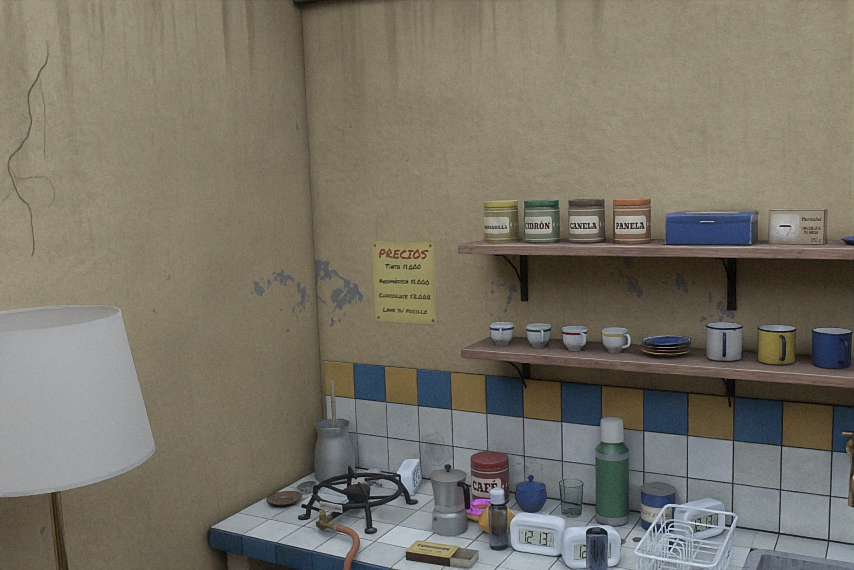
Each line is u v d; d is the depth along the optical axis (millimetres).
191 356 2265
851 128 1940
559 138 2282
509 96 2335
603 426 2210
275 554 2205
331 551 2137
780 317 2070
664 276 2195
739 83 2044
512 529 2091
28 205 1821
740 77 2042
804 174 2002
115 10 2006
